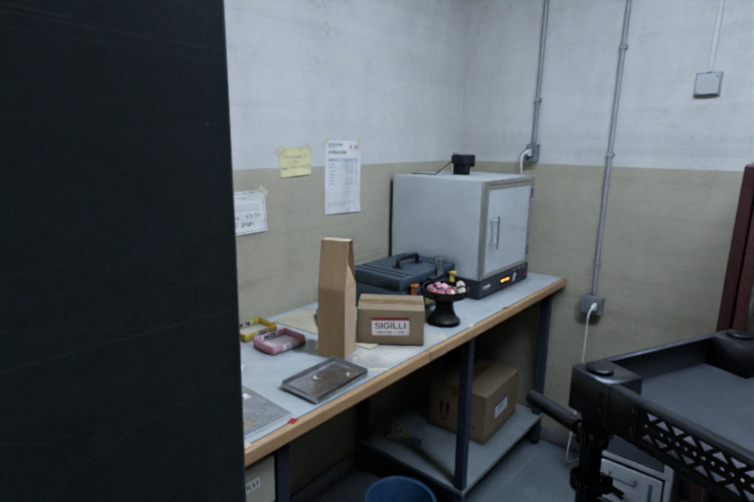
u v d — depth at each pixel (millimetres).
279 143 1838
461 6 2583
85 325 102
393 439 2408
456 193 2121
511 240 2299
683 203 2150
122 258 105
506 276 2306
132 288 108
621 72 2206
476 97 2678
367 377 1438
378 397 2551
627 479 2164
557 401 2651
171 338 116
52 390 99
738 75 1972
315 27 1885
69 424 102
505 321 2773
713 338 1227
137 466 115
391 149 2331
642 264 2287
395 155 2360
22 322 93
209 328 124
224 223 122
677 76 2096
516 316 2725
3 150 87
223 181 120
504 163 2634
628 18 2160
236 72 1663
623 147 2263
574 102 2366
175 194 112
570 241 2477
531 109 2500
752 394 1100
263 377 1429
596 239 2397
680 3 2054
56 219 95
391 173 2357
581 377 1023
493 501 2260
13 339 93
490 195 2080
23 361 95
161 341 115
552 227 2523
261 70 1734
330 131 2021
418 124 2459
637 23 2158
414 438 2419
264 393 1341
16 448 96
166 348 116
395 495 2039
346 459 2409
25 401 96
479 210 2064
